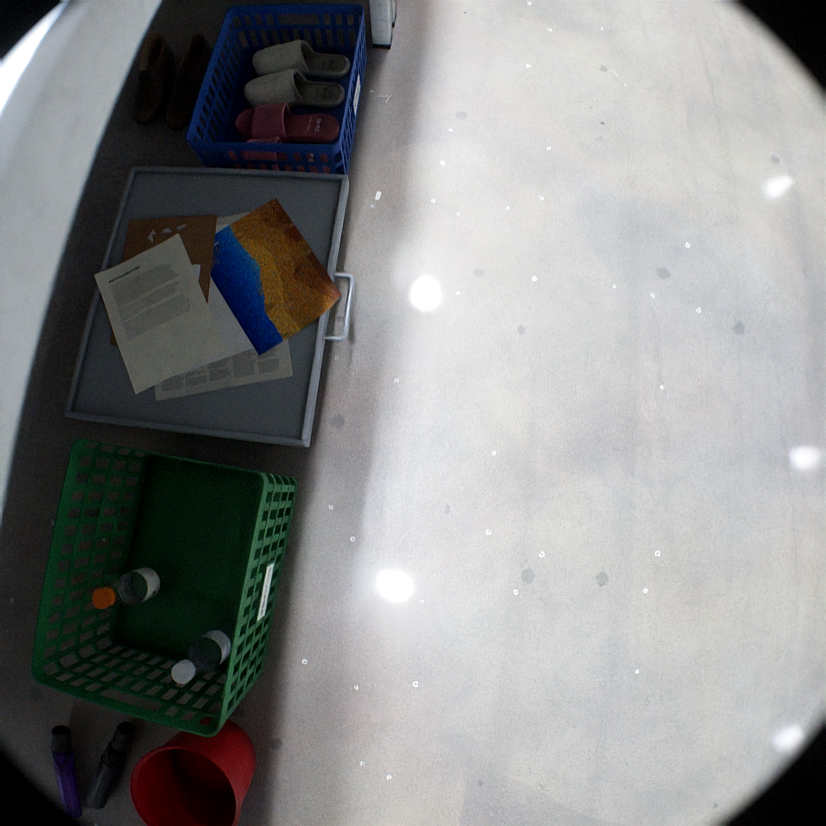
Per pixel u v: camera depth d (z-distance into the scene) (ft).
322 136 3.669
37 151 0.594
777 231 3.592
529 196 3.658
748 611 3.076
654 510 3.218
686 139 3.753
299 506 3.263
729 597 3.098
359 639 3.102
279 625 3.124
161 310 3.076
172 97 3.745
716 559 3.148
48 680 2.314
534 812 2.868
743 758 2.877
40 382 3.453
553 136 3.759
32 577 3.190
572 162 3.712
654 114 3.800
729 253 3.557
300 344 3.037
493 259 3.565
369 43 3.968
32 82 0.491
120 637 3.099
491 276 3.541
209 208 3.225
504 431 3.333
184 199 3.244
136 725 3.002
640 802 2.854
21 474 3.328
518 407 3.362
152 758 2.609
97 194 3.740
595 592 3.129
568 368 3.407
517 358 3.426
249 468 3.314
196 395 2.988
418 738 2.979
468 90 3.853
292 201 3.221
